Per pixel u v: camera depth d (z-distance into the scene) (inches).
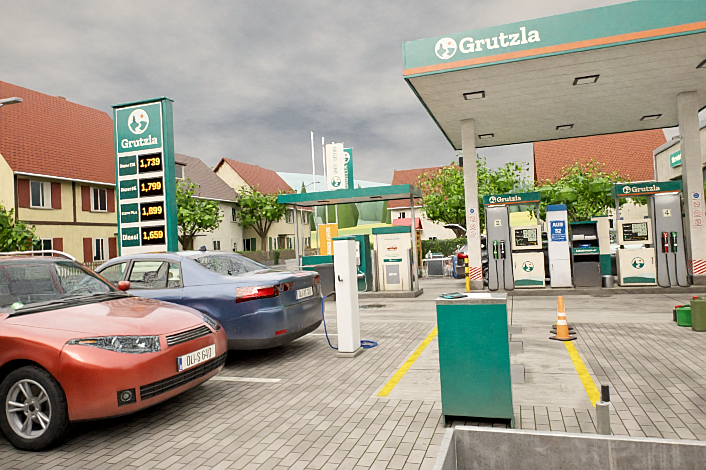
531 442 50.67
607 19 304.11
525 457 50.83
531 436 50.67
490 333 137.96
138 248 391.89
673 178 748.45
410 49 342.32
